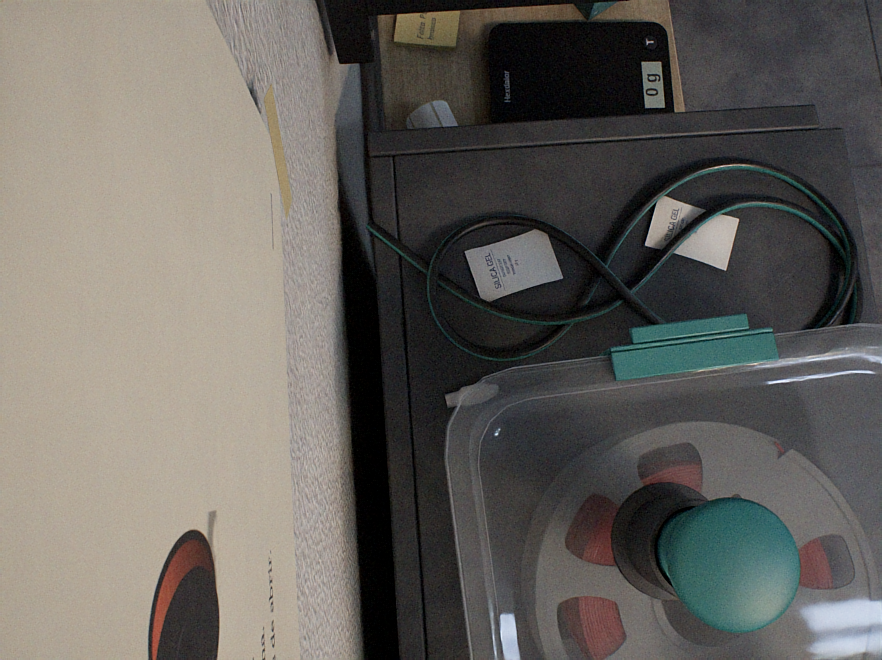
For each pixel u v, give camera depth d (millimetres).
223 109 196
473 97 881
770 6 1837
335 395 457
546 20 900
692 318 510
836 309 503
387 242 511
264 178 248
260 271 230
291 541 250
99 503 108
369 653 542
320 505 368
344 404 501
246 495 192
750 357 387
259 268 229
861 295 506
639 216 515
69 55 109
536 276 509
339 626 402
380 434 820
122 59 128
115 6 127
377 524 695
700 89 1795
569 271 515
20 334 91
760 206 520
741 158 531
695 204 524
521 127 533
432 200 523
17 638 85
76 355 104
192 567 145
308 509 333
